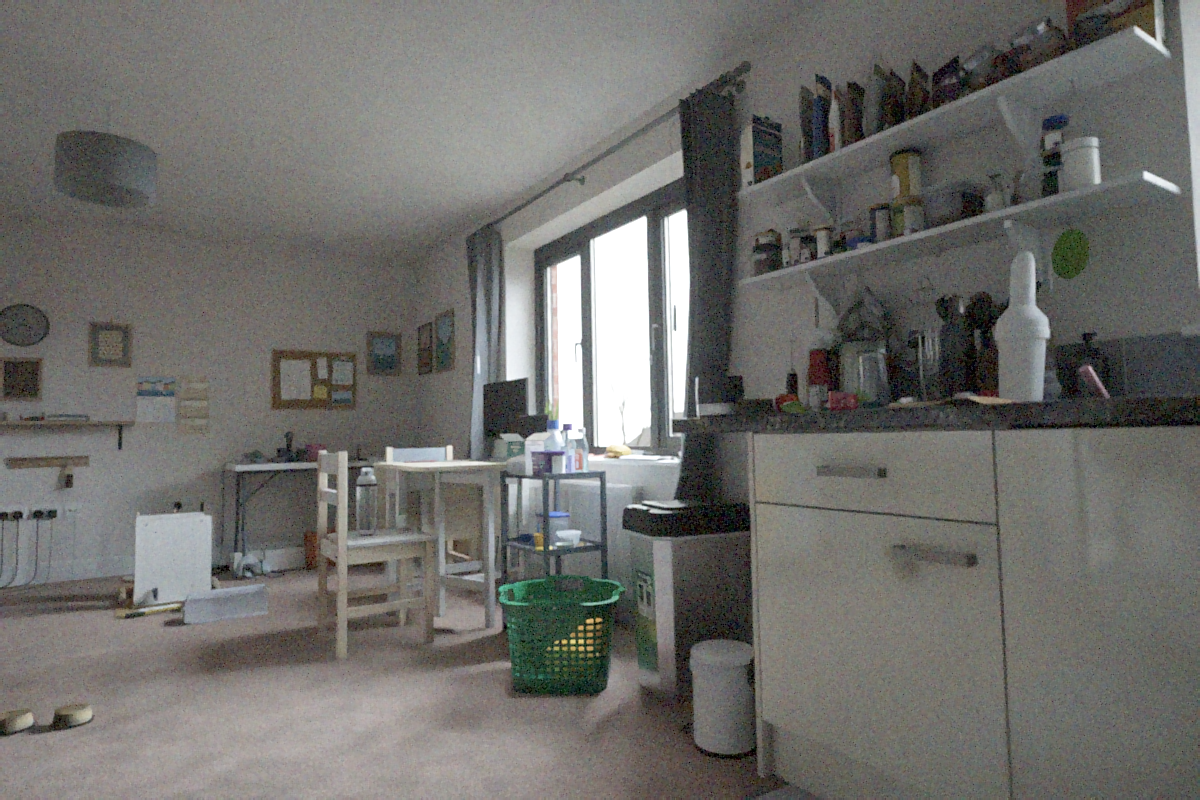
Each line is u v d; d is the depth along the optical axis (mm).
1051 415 1203
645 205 3563
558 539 3087
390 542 2917
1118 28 1609
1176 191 1544
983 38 1936
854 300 2159
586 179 3660
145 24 2498
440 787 1751
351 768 1862
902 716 1448
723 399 1968
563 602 2328
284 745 2010
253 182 4035
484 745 1986
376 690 2439
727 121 2650
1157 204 1598
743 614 2375
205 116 3210
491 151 3661
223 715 2240
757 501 1812
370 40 2624
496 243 4438
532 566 3874
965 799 1336
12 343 4433
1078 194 1553
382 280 5779
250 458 4629
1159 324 1591
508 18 2503
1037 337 1502
